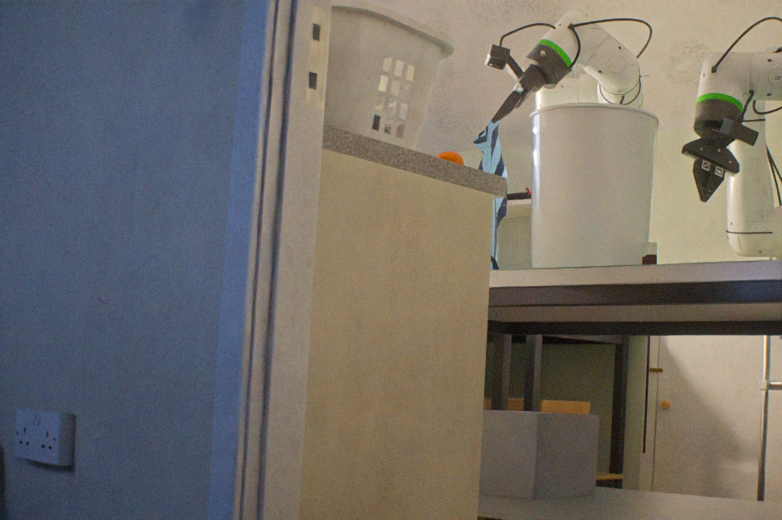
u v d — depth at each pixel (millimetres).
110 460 1808
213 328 1677
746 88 2429
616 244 2407
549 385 4728
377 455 1960
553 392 4711
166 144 1808
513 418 2821
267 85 1657
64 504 1882
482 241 2202
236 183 1660
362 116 2065
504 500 2701
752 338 4153
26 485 1967
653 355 4416
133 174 1858
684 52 4259
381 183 1992
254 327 1618
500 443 2838
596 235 2404
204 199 1728
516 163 4979
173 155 1793
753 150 2864
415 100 2167
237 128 1674
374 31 2058
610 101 2935
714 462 4187
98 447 1834
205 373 1677
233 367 1616
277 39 1666
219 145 1720
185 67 1802
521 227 4920
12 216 2102
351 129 2056
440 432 2089
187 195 1756
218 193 1708
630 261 2420
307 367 1700
